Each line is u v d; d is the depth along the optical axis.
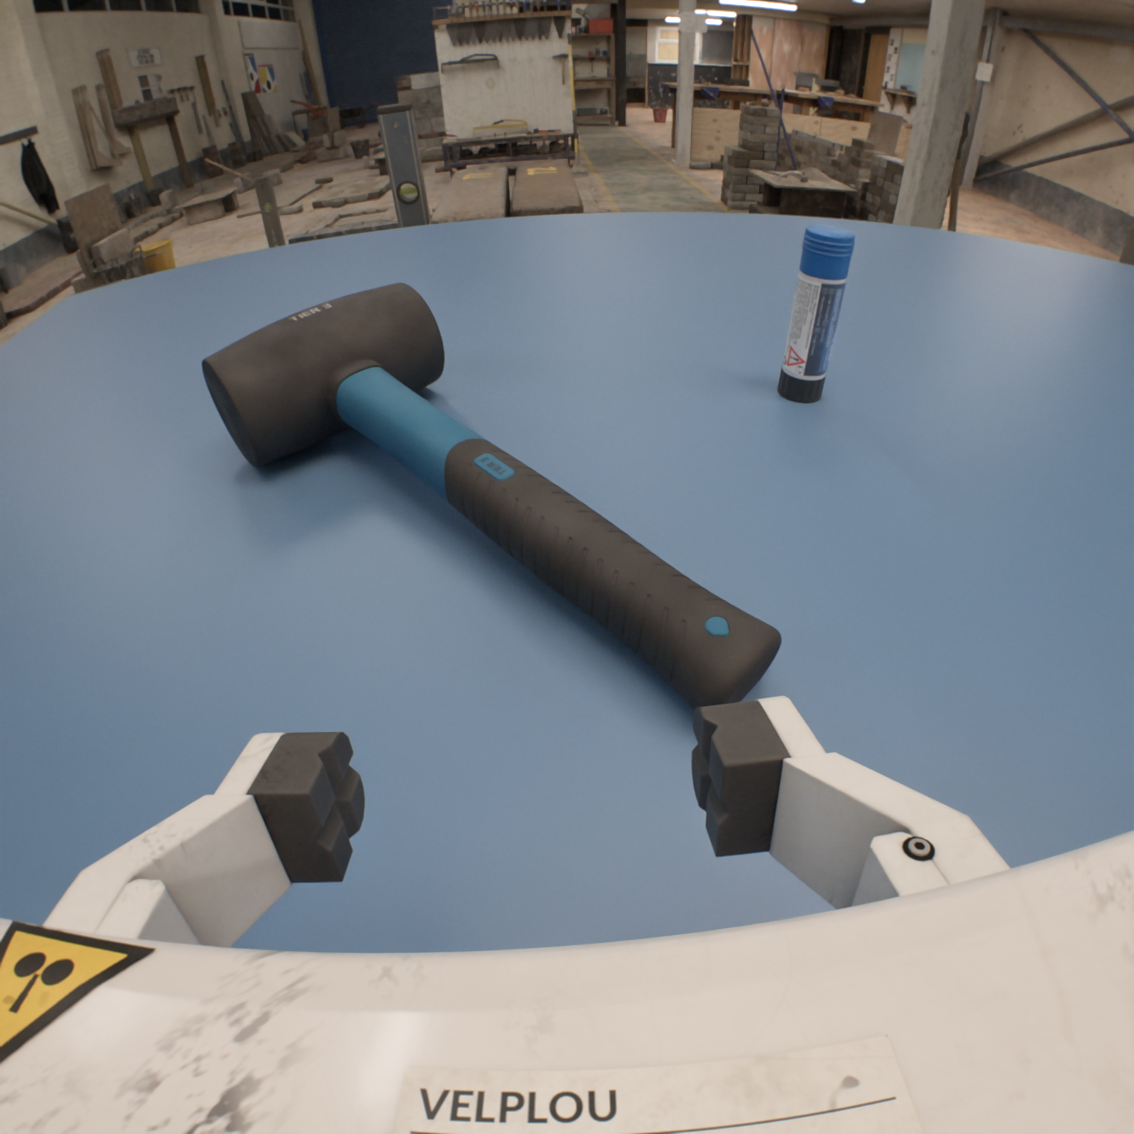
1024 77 4.724
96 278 3.528
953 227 2.186
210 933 0.067
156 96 7.063
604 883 0.153
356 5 12.073
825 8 7.186
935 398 0.330
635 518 0.255
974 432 0.304
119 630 0.218
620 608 0.187
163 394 0.369
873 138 4.867
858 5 6.356
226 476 0.291
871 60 7.644
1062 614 0.211
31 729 0.184
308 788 0.075
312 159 8.497
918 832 0.060
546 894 0.151
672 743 0.182
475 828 0.164
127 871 0.058
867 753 0.176
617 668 0.202
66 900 0.053
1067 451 0.294
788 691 0.193
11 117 4.405
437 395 0.337
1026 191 5.299
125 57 6.087
